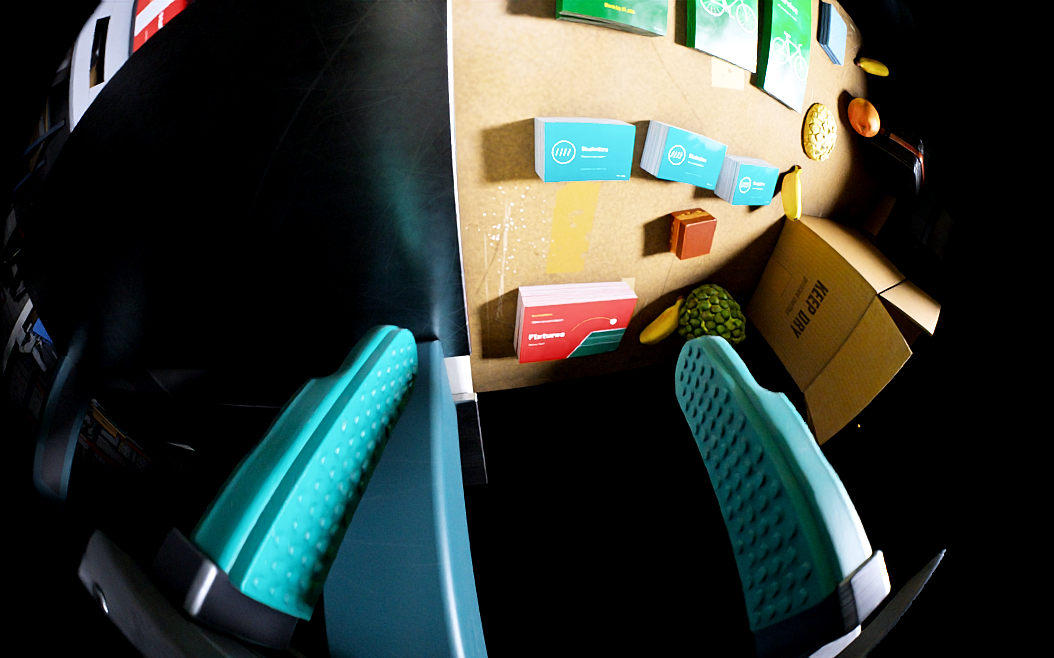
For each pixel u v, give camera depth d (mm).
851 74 158
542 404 2330
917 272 1455
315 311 102
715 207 338
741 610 1248
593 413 2605
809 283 331
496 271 362
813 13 112
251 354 111
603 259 372
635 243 362
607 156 249
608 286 392
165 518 1414
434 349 115
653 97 241
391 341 71
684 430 2591
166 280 76
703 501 2165
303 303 98
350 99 60
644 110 251
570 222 332
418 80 60
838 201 344
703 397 62
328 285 96
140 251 63
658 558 1965
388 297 103
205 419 145
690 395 68
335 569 53
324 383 55
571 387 2227
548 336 397
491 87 227
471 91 227
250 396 136
